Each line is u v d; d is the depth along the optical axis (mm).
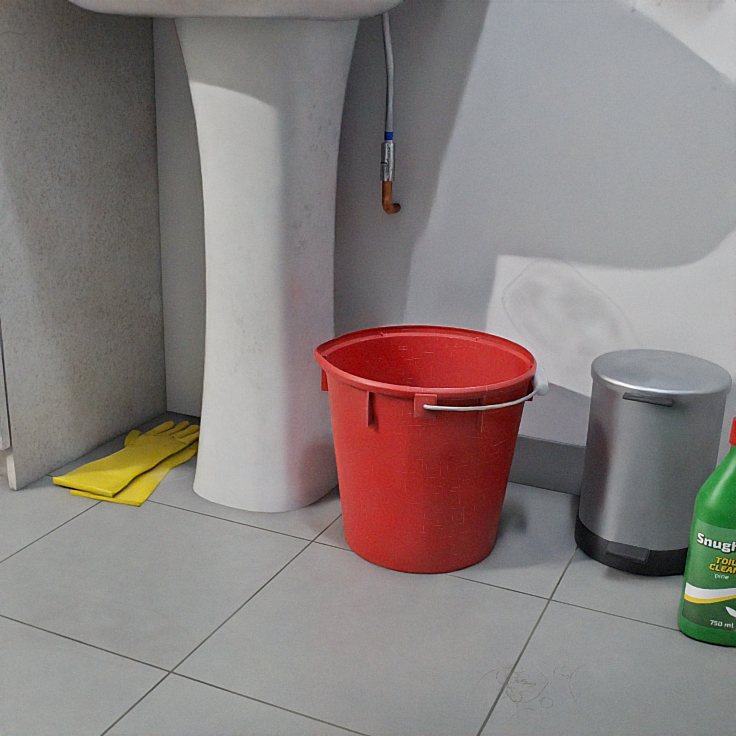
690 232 1328
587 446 1307
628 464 1236
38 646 1085
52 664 1054
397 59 1432
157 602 1178
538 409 1491
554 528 1390
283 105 1257
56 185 1436
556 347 1452
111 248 1574
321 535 1352
